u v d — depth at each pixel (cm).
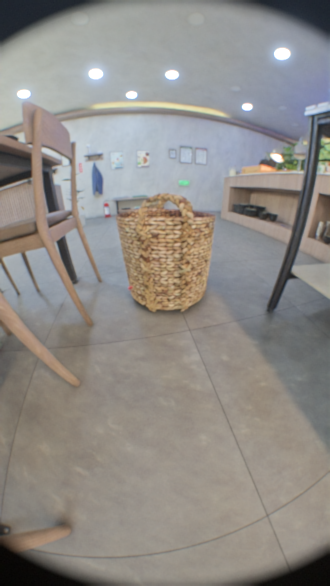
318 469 19.1
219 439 30.5
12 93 96.1
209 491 20.7
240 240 175.0
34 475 18.8
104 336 59.3
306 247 148.9
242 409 36.4
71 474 21.6
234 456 26.6
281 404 35.8
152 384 43.9
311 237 146.8
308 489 16.2
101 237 191.1
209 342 57.2
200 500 19.2
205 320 67.0
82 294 83.5
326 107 20.0
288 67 85.3
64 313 69.9
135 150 308.8
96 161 302.4
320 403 33.1
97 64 102.5
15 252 40.4
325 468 18.6
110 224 273.5
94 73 119.5
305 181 38.8
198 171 367.3
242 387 42.0
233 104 221.1
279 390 39.5
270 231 199.8
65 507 15.1
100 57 90.7
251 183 210.8
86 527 12.6
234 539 11.4
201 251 59.3
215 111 262.7
